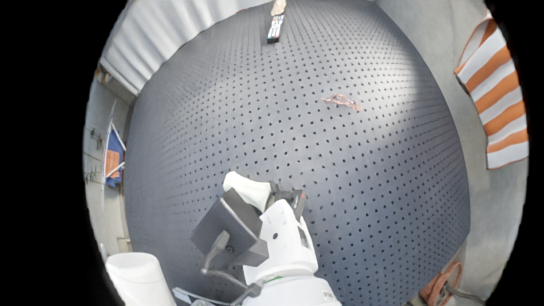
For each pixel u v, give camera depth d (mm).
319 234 278
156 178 306
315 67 369
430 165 302
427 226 266
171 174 309
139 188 295
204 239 91
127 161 325
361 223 281
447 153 308
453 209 266
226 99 354
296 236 139
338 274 256
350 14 450
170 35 359
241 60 387
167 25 290
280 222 158
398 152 313
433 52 642
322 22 427
